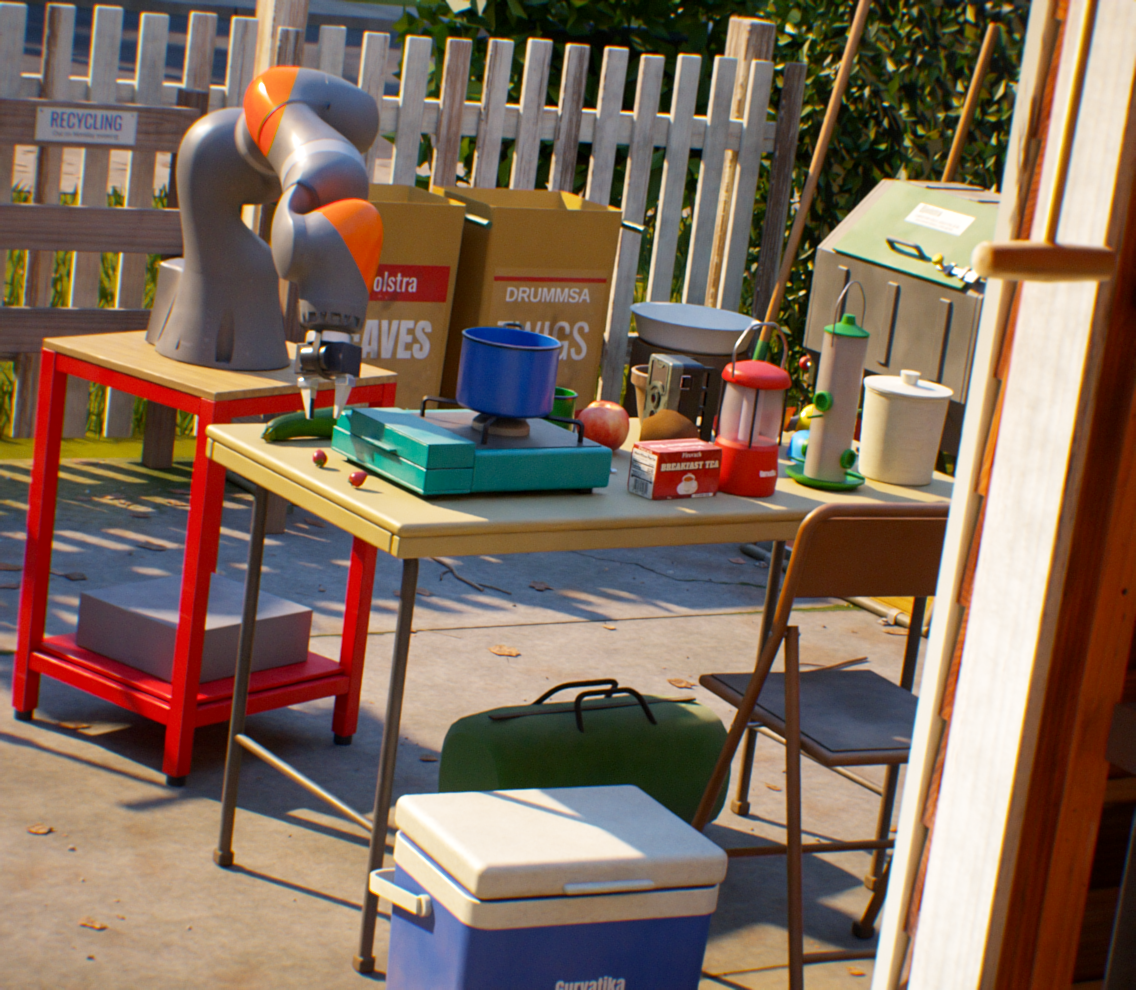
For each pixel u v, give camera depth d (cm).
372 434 439.6
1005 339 215.0
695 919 415.7
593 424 474.2
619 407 478.1
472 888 398.7
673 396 483.2
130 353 515.7
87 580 628.6
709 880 414.8
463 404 444.0
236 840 487.9
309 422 458.0
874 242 694.7
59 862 468.2
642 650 630.9
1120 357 207.5
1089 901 234.2
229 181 508.0
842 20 818.7
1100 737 216.3
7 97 686.4
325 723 554.3
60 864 467.4
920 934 220.8
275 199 514.4
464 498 435.0
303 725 551.5
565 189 794.7
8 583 617.6
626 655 625.5
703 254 825.9
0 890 453.7
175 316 516.6
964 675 216.1
